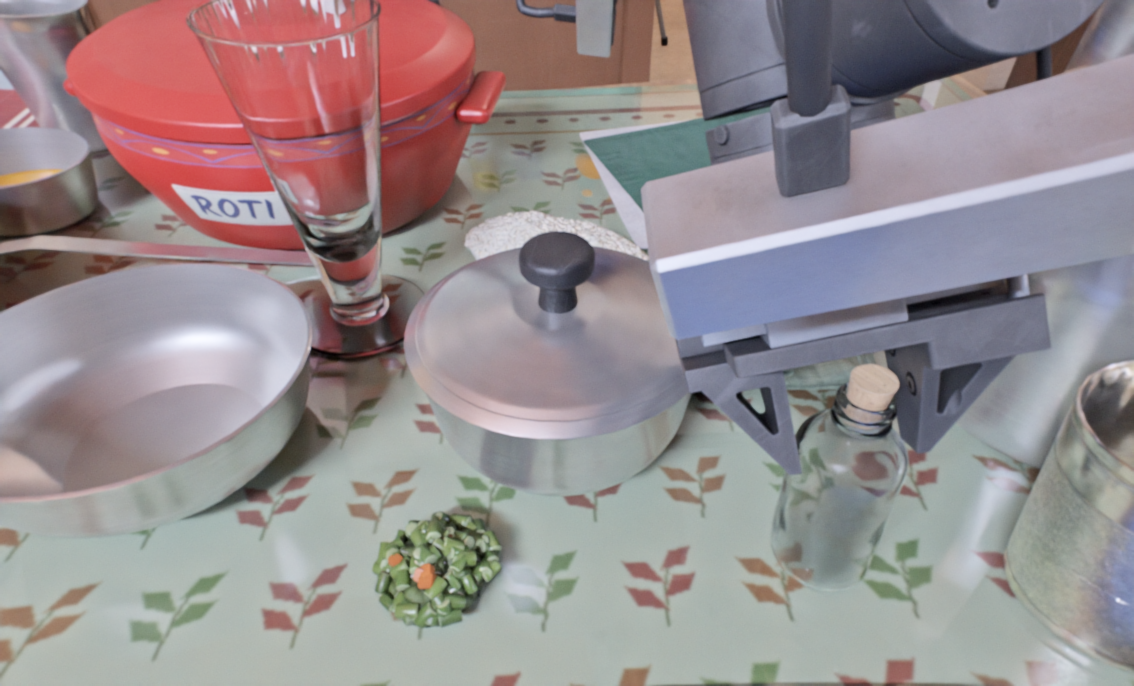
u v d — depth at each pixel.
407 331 0.337
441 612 0.301
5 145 0.563
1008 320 0.228
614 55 1.781
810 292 0.150
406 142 0.478
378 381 0.426
